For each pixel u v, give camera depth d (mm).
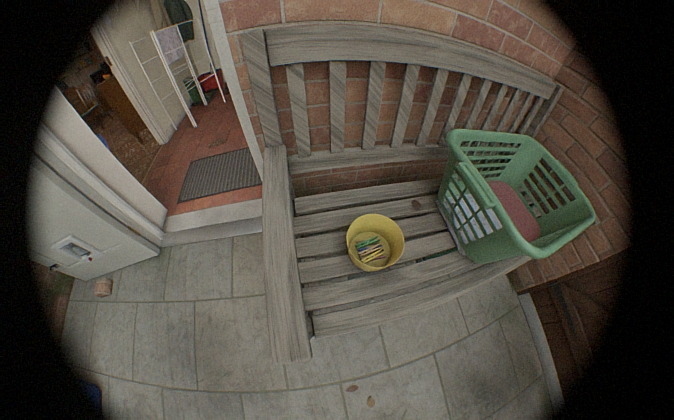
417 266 499
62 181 358
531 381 521
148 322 714
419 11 295
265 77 332
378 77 394
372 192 638
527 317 715
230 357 681
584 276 440
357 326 419
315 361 696
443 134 562
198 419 497
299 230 560
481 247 421
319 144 624
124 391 482
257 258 952
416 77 400
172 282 850
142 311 740
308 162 562
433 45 328
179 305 788
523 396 489
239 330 753
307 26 284
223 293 843
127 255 794
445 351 690
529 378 533
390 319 425
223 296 835
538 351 598
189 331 723
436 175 899
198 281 867
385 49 335
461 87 426
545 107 473
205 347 693
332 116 464
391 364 681
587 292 416
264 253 318
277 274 298
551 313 590
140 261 899
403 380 636
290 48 309
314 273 496
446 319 773
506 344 661
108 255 716
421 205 611
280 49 307
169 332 705
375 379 647
